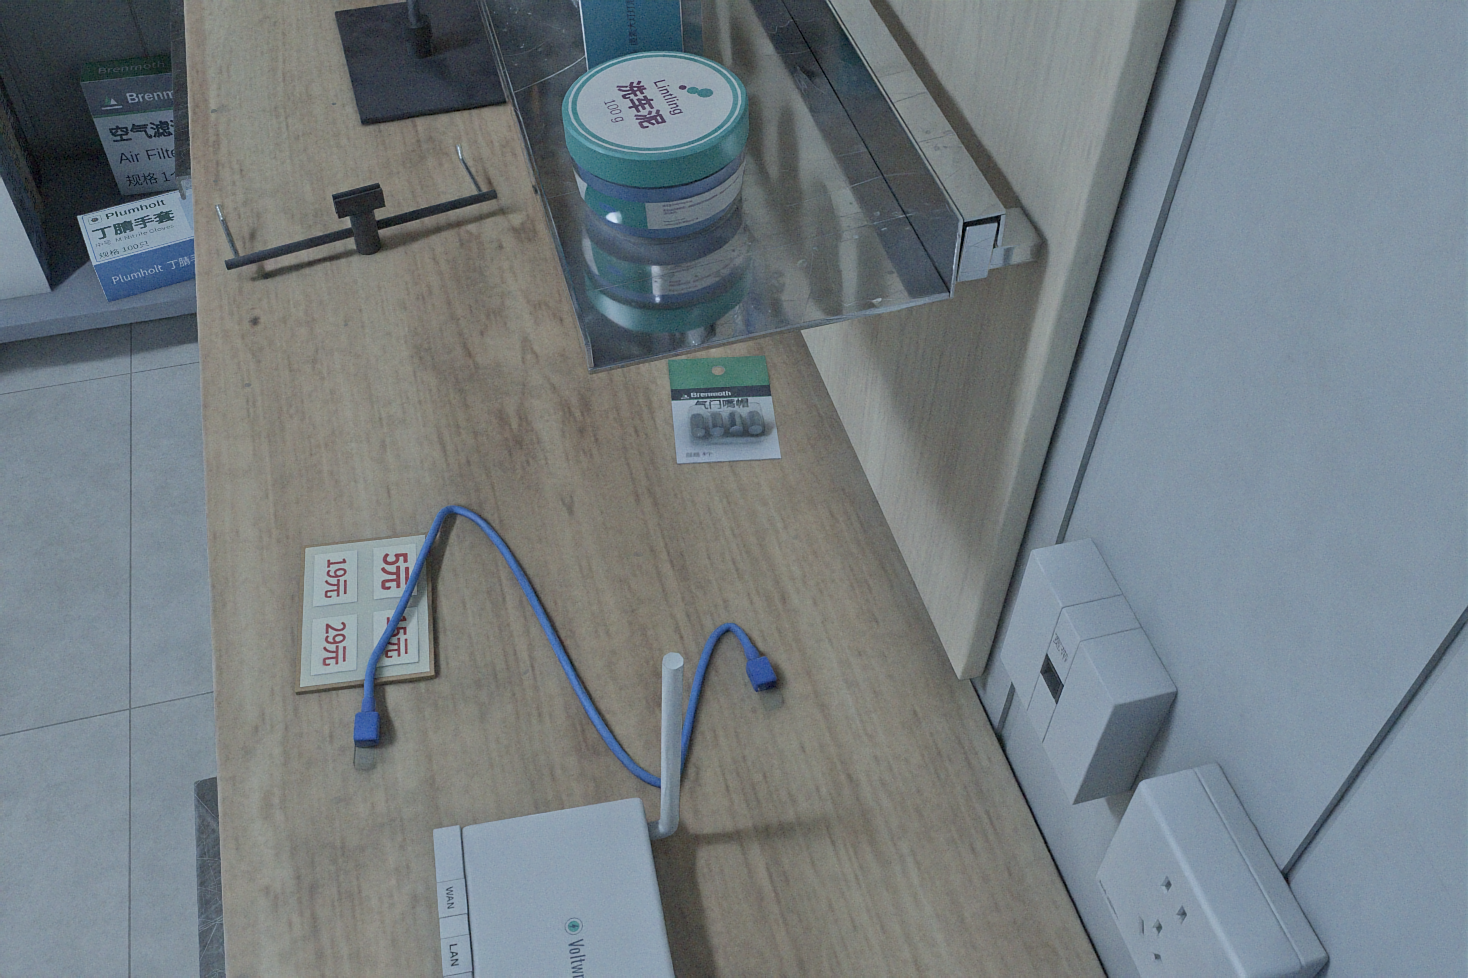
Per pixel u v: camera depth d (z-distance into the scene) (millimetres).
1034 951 727
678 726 680
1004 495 692
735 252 623
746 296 604
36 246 1990
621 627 855
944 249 597
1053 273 595
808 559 894
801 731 810
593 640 849
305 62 1252
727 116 604
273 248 1048
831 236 628
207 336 1016
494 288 1058
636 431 964
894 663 843
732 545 900
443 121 1197
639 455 949
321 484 926
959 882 751
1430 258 401
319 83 1231
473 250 1086
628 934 697
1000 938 731
